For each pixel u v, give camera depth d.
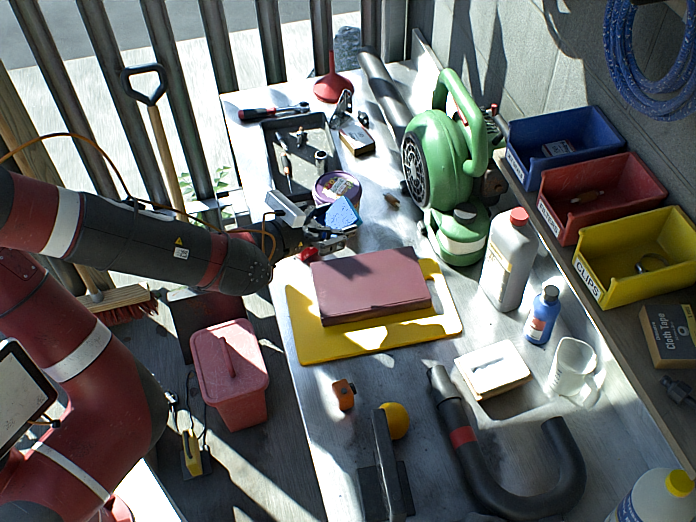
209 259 0.932
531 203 1.090
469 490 1.180
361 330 1.381
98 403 0.981
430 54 1.838
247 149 1.752
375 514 1.143
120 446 0.979
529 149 1.163
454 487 1.183
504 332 1.386
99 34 1.786
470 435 1.195
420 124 1.434
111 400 0.985
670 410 0.857
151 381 1.043
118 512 1.260
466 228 1.419
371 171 1.694
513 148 1.118
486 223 1.434
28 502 0.910
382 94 1.750
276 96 1.891
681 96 0.805
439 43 1.795
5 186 0.758
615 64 0.921
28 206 0.773
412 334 1.374
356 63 2.857
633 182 1.061
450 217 1.439
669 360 0.877
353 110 1.848
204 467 2.095
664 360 0.877
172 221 0.909
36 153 1.814
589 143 1.160
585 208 1.076
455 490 1.180
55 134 0.758
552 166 1.068
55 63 1.815
